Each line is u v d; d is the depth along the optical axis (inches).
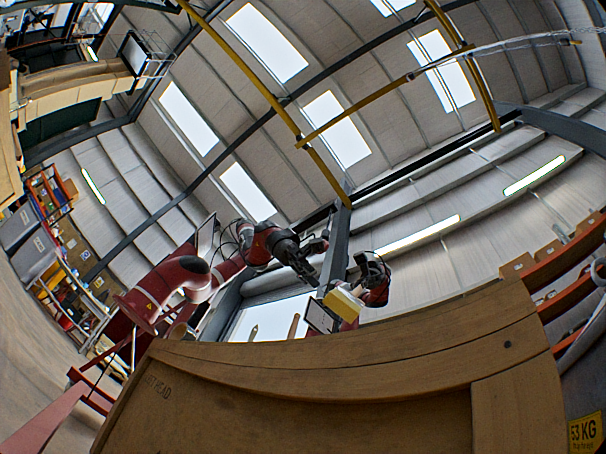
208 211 350.09
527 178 75.13
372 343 6.97
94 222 187.77
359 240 184.45
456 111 187.48
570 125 48.50
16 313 18.49
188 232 308.49
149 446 7.06
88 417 15.65
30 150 109.70
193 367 12.46
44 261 59.72
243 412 7.90
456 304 5.77
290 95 218.85
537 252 45.51
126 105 264.49
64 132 156.64
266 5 172.87
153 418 9.92
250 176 297.61
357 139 254.56
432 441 3.04
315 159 192.65
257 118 259.73
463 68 153.22
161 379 14.68
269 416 7.10
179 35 193.73
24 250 47.09
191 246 32.47
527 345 2.80
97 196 199.42
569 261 34.35
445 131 210.90
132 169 253.48
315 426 5.73
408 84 195.98
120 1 67.99
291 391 7.10
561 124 58.46
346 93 225.85
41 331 29.97
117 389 55.71
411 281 112.93
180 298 253.76
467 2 85.36
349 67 207.67
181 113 268.04
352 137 254.47
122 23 173.64
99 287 163.48
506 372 2.81
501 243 81.58
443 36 139.49
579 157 47.88
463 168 153.02
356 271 154.00
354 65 204.74
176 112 267.80
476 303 5.19
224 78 234.62
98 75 131.77
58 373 20.28
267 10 177.27
